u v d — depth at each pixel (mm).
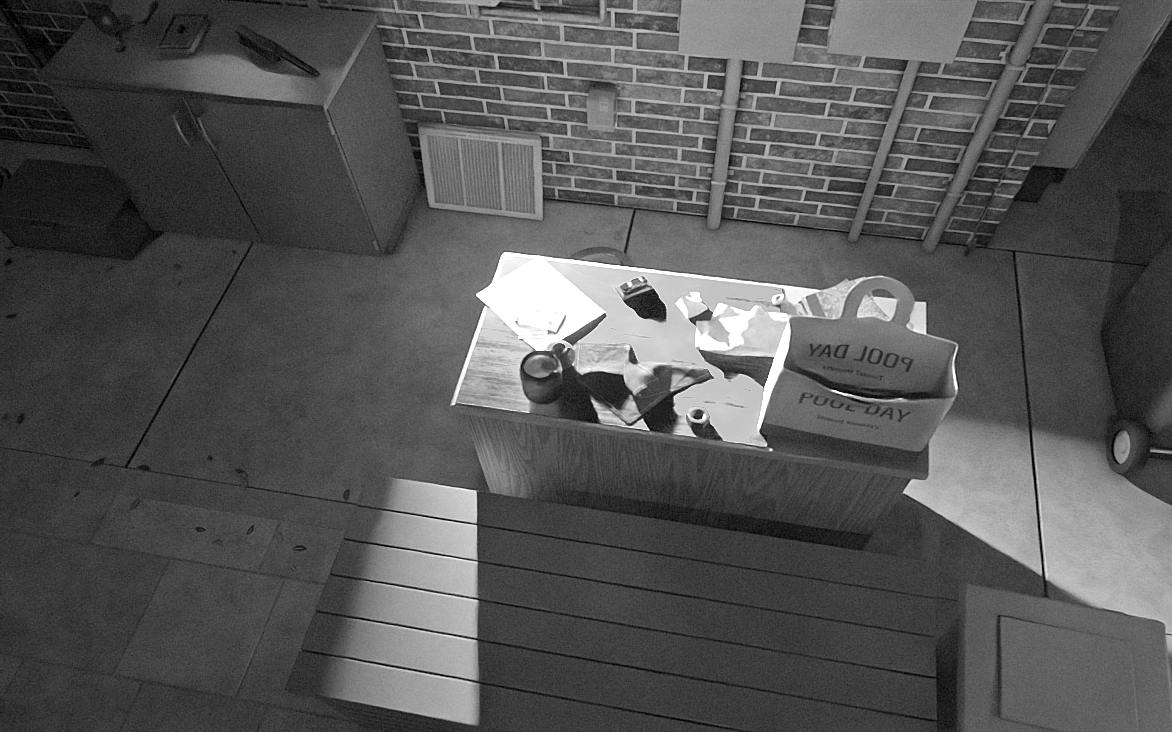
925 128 3104
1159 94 4063
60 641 2735
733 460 2167
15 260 3667
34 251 3693
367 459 3077
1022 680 1990
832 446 2046
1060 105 2924
